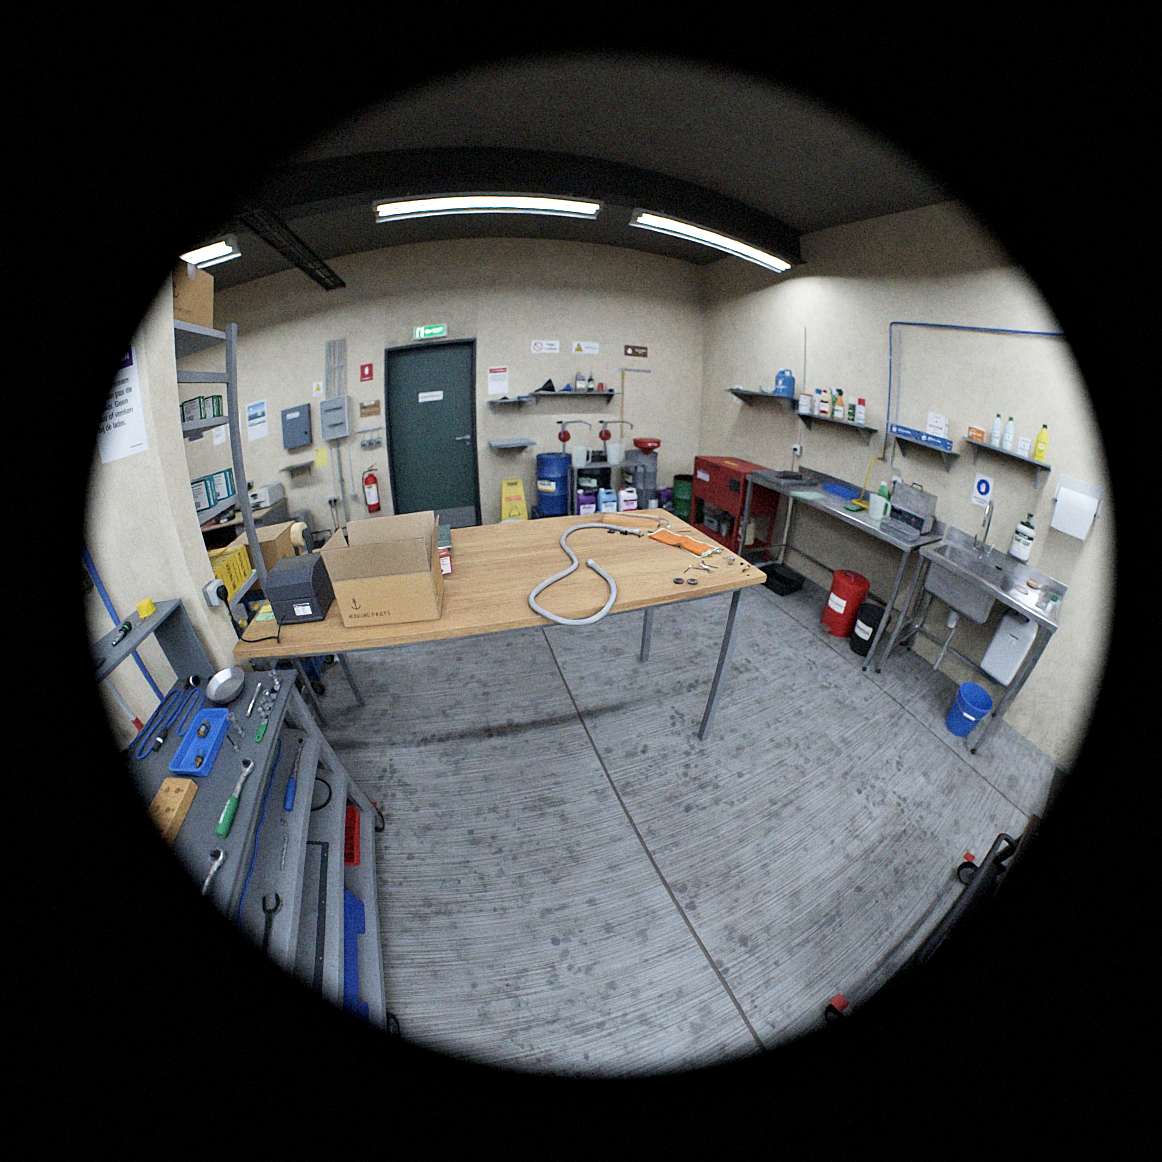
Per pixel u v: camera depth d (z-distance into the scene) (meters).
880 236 1.489
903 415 1.976
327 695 1.721
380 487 3.590
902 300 1.603
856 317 2.069
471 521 4.265
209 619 0.654
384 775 1.336
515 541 1.504
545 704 1.894
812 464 3.010
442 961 0.622
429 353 3.328
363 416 3.205
